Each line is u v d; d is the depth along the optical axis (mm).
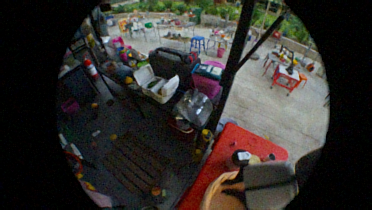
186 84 966
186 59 809
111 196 817
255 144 681
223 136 721
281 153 634
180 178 1024
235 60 531
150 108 1480
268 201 167
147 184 971
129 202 847
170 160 1107
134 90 1014
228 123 786
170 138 1293
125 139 1228
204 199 374
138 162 1075
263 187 181
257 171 207
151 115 1491
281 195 154
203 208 352
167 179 1013
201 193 514
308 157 143
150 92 886
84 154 1088
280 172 173
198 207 470
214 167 599
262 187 183
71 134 1225
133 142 1241
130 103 1386
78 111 1491
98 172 986
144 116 1433
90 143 1122
